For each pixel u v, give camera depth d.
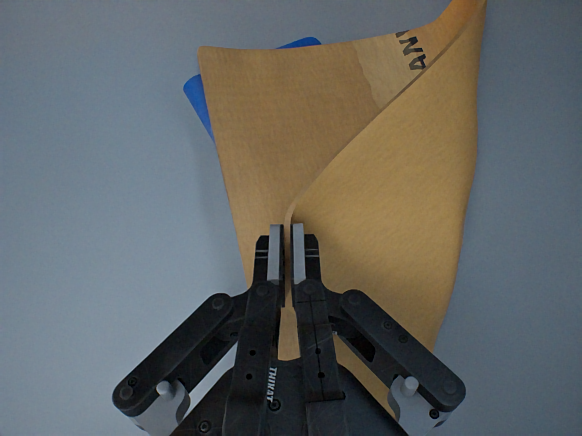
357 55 0.274
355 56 0.274
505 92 0.281
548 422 0.239
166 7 0.280
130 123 0.262
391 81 0.273
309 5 0.285
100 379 0.232
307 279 0.156
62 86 0.265
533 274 0.257
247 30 0.279
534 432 0.237
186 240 0.250
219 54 0.242
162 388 0.124
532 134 0.276
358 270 0.213
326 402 0.111
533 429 0.238
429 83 0.183
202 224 0.252
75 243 0.246
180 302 0.243
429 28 0.278
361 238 0.210
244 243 0.217
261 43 0.277
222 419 0.116
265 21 0.281
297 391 0.122
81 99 0.264
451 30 0.263
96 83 0.266
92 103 0.263
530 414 0.239
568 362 0.247
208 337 0.141
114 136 0.260
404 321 0.208
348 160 0.187
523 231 0.262
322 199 0.194
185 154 0.260
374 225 0.208
